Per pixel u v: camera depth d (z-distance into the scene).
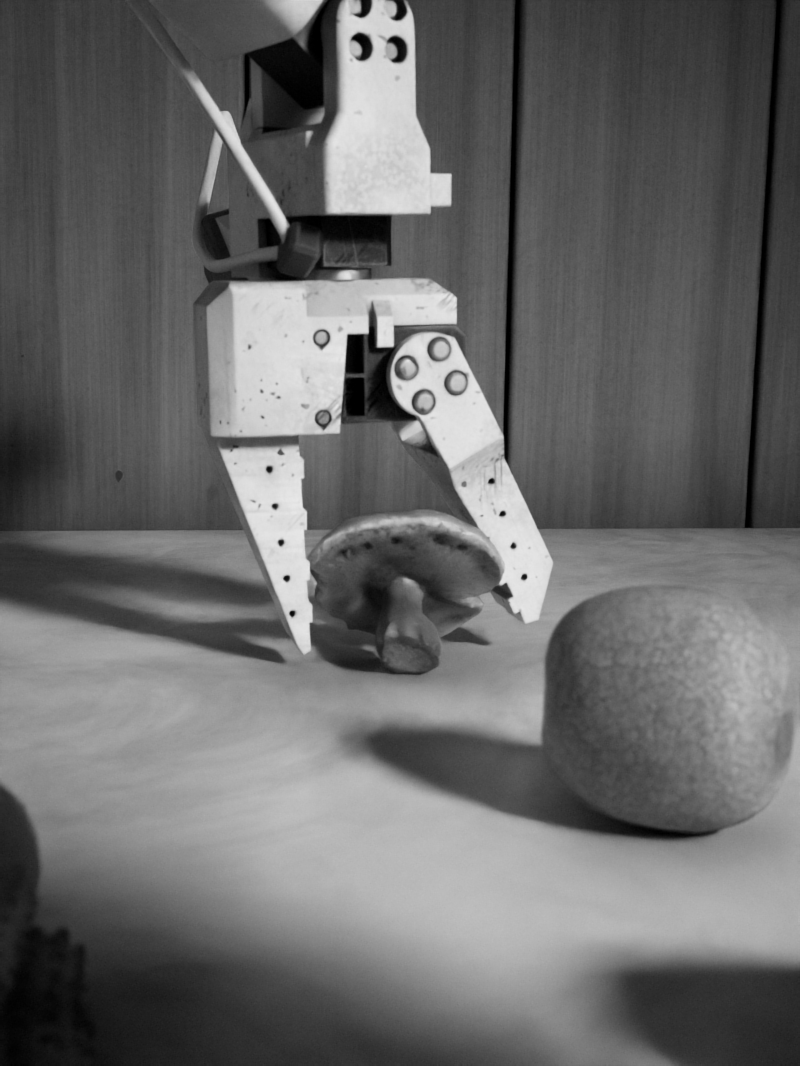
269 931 0.228
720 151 0.604
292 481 0.366
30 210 0.579
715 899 0.243
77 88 0.572
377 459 0.613
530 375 0.613
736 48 0.596
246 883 0.246
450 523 0.365
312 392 0.356
